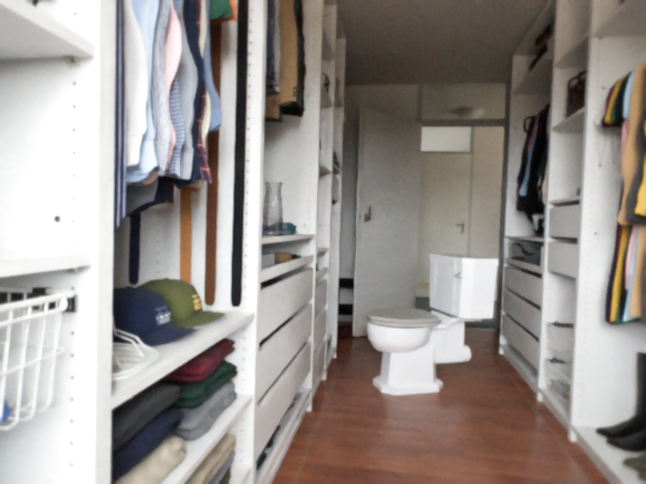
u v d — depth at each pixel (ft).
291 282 6.111
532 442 6.966
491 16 9.993
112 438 2.439
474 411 8.088
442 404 8.366
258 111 4.476
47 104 2.105
